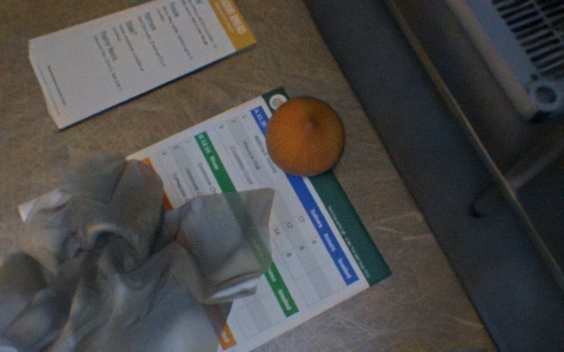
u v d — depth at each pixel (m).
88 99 0.573
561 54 1.222
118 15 0.610
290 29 0.607
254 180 0.548
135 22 0.604
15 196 0.543
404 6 1.332
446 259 0.523
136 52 0.591
